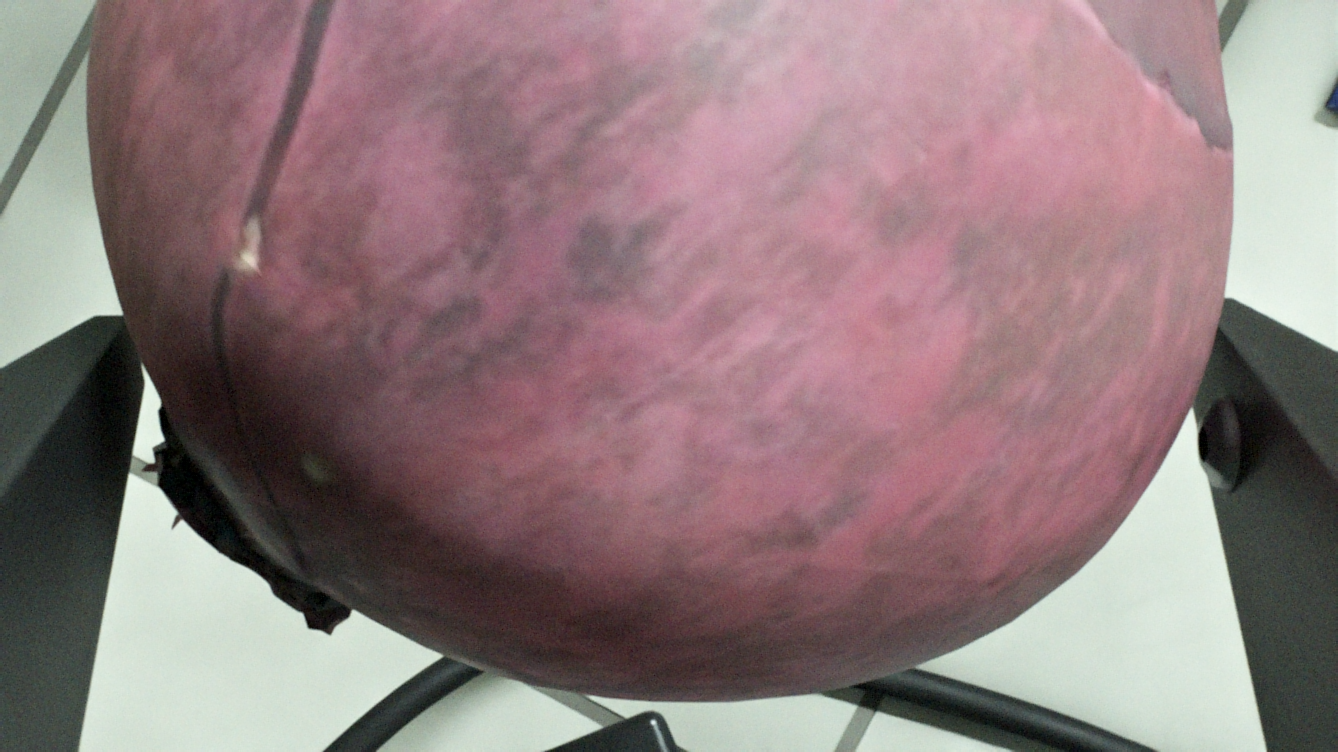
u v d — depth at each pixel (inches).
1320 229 14.85
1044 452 4.30
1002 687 14.91
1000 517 4.33
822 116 3.90
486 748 15.41
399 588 4.53
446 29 3.95
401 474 4.20
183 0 4.31
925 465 4.15
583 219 3.89
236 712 15.71
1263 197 14.92
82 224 16.19
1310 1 14.98
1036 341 4.16
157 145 4.36
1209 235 4.54
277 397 4.30
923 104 3.97
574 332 3.94
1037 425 4.25
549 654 4.56
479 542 4.24
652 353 3.94
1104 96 4.20
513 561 4.24
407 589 4.51
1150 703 14.76
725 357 3.94
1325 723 4.39
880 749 15.00
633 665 4.52
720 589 4.25
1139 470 4.64
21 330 16.19
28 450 4.56
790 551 4.19
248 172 4.17
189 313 4.38
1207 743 14.68
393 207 4.01
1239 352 5.01
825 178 3.91
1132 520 14.87
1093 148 4.17
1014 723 14.63
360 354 4.12
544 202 3.90
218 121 4.21
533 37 3.90
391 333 4.07
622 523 4.12
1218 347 5.18
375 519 4.34
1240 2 15.05
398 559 4.41
